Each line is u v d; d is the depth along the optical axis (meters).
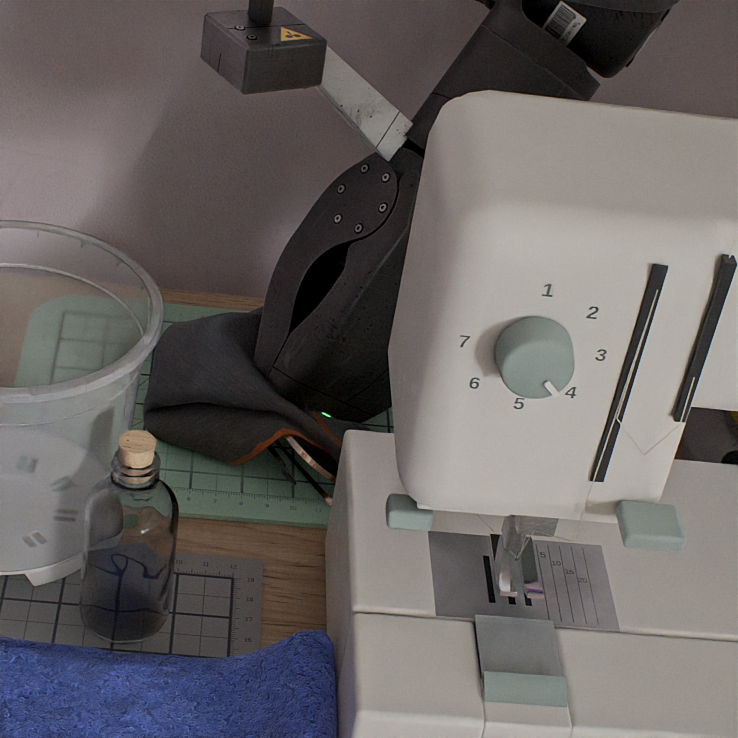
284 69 0.724
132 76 0.886
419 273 0.582
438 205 0.552
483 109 0.578
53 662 0.677
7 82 0.885
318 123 0.906
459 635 0.640
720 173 0.565
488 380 0.554
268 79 0.723
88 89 0.889
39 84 0.887
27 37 0.870
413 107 0.902
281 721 0.648
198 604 0.739
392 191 0.774
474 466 0.577
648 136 0.580
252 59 0.712
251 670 0.677
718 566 0.696
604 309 0.538
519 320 0.539
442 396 0.561
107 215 0.937
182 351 0.820
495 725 0.607
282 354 0.797
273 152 0.916
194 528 0.783
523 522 0.638
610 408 0.563
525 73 0.769
